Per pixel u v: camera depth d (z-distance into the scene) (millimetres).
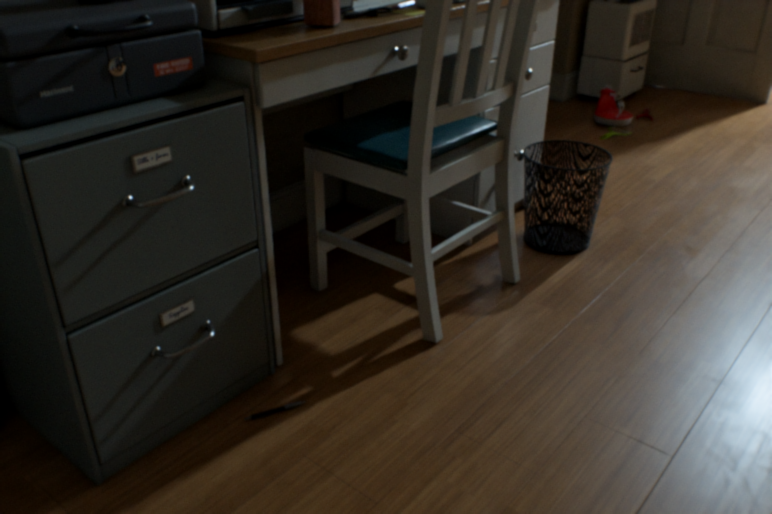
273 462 1398
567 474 1371
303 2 1464
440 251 1733
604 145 3091
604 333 1800
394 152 1640
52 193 1090
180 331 1380
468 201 2168
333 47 1460
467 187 2150
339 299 1946
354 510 1291
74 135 1091
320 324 1835
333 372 1655
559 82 3673
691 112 3537
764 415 1523
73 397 1239
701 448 1434
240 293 1477
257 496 1321
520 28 1709
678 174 2784
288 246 2229
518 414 1525
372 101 2270
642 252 2195
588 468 1385
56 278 1139
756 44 3604
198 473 1372
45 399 1350
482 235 2300
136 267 1253
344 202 2537
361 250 1811
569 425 1494
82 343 1215
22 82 1064
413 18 1614
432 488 1339
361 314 1878
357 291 1984
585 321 1849
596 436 1465
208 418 1513
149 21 1155
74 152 1097
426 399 1569
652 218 2418
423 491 1332
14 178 1041
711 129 3293
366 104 2292
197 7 1376
